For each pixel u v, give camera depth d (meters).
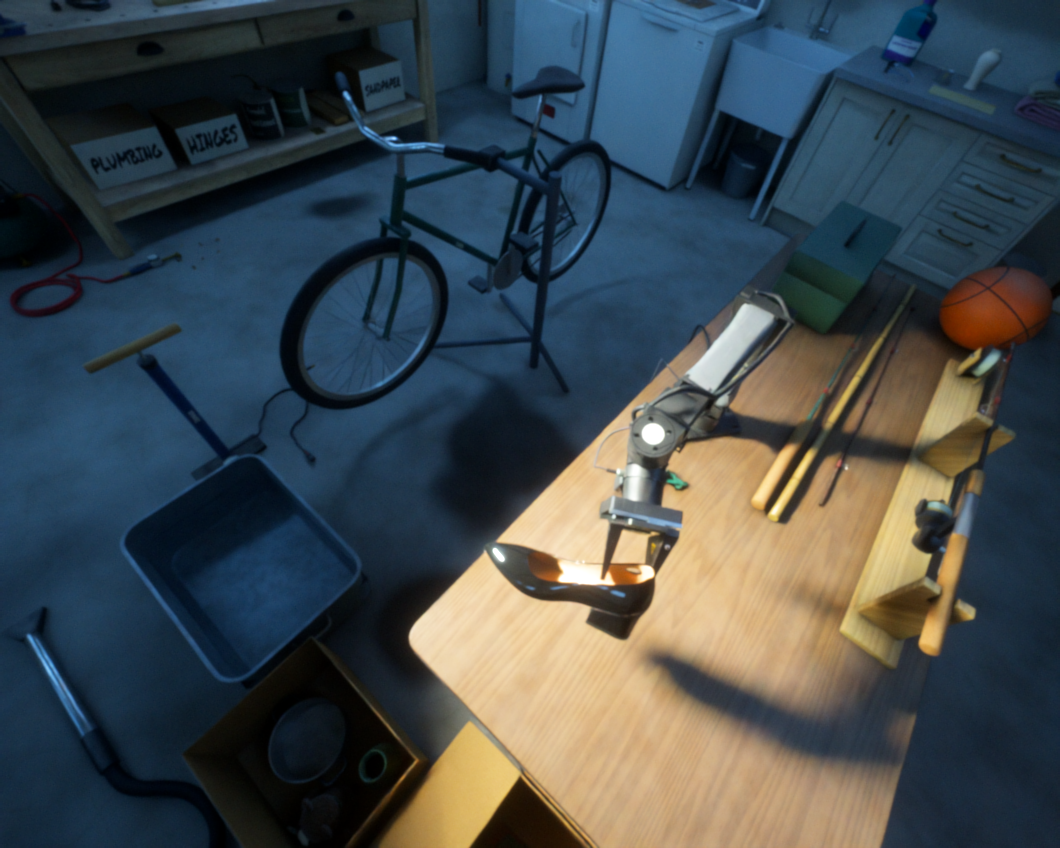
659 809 0.712
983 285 1.310
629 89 3.008
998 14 2.390
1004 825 1.365
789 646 0.873
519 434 1.969
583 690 0.794
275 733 1.229
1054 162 2.159
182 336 2.072
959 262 2.591
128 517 1.595
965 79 2.532
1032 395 2.473
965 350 1.444
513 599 0.867
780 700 0.818
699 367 0.702
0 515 1.553
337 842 1.115
